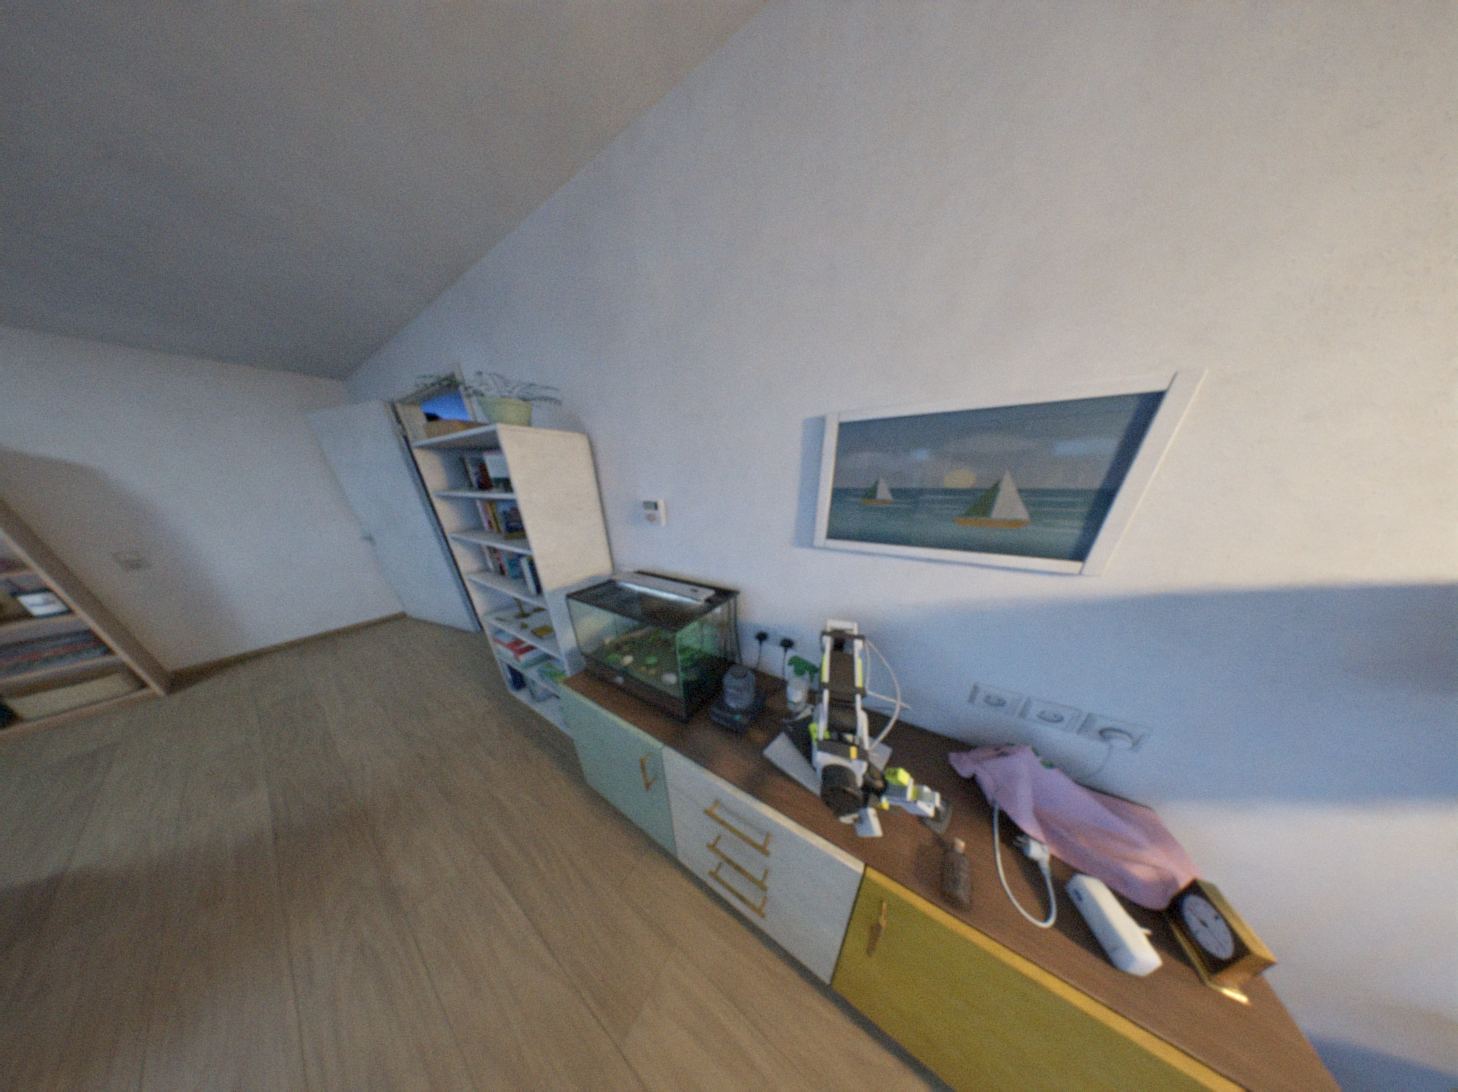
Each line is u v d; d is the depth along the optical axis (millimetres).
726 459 835
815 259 585
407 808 1196
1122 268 415
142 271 1118
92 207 859
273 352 1820
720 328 723
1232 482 427
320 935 863
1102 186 402
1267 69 328
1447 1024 495
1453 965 471
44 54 554
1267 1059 341
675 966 801
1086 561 519
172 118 653
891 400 598
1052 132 407
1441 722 406
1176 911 443
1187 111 357
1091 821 549
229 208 867
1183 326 406
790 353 663
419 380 1659
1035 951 420
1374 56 301
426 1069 664
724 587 1001
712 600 834
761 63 532
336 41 541
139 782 1313
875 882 497
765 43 521
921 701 778
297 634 2408
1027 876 499
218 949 839
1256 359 387
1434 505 360
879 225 524
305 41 541
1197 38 341
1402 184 313
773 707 873
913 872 506
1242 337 387
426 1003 748
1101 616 545
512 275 1022
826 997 751
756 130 566
